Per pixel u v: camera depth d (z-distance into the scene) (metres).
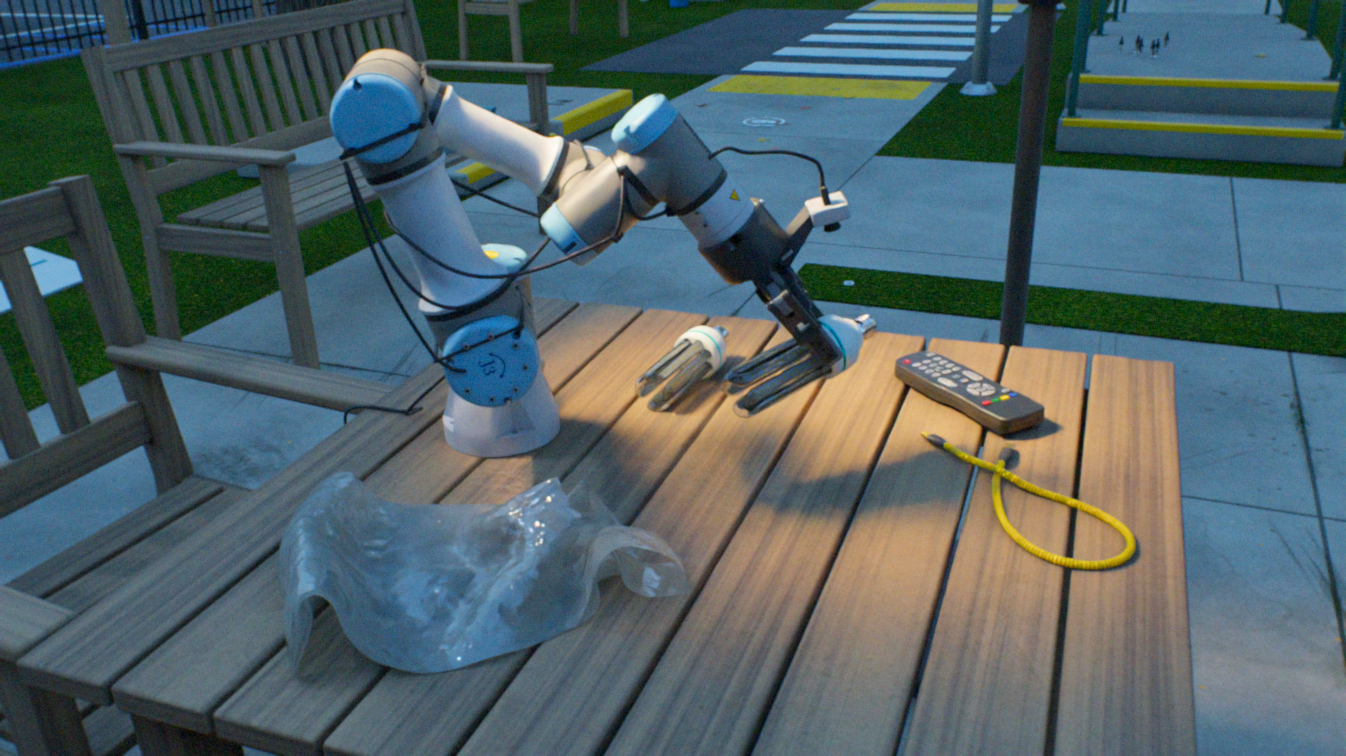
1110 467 1.164
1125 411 1.279
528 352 1.065
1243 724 1.846
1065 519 1.076
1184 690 0.853
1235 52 6.026
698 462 1.202
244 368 1.678
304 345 3.183
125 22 5.905
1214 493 2.507
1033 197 1.751
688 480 1.168
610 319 1.590
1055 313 3.492
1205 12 9.748
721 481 1.164
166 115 3.295
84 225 1.705
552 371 1.432
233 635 0.953
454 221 1.037
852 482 1.153
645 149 1.020
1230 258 3.928
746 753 0.820
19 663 0.931
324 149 5.516
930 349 1.457
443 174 1.030
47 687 0.928
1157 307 3.510
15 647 1.082
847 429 1.260
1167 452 1.189
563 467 1.202
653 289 3.831
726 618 0.952
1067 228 4.300
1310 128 5.026
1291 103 5.224
